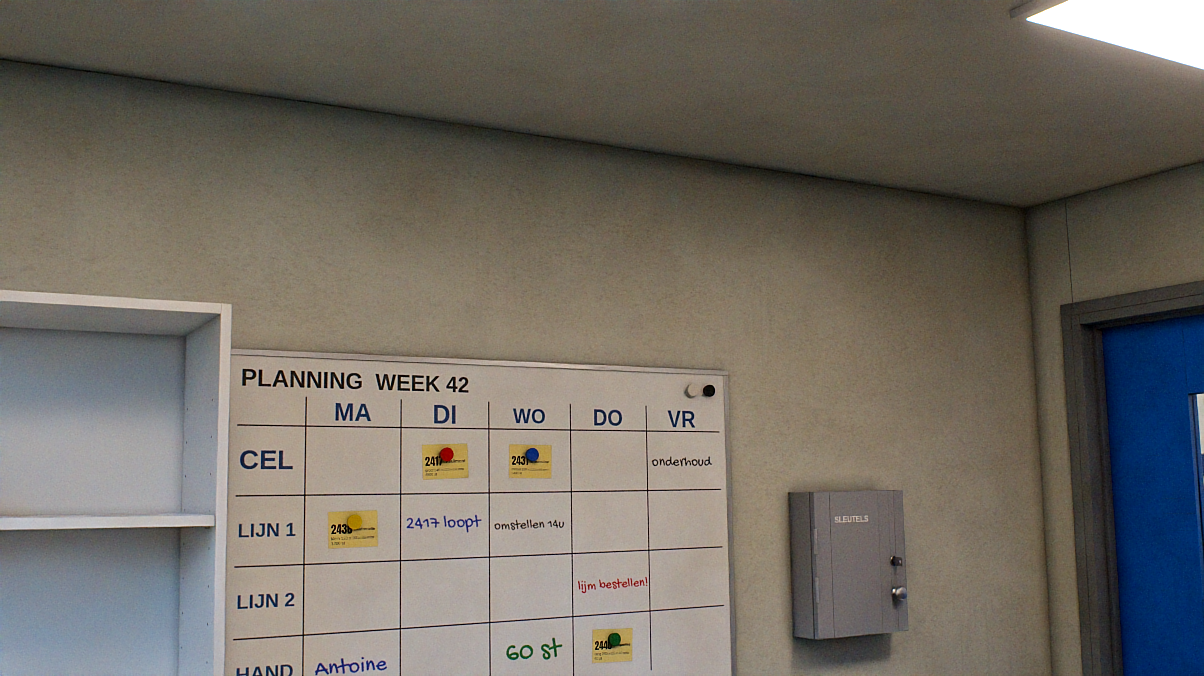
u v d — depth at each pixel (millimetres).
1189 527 3146
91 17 2058
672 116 2676
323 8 2046
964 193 3415
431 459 2556
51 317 2062
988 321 3467
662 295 2916
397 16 2087
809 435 3087
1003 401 3457
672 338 2915
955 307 3407
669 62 2337
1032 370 3535
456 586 2548
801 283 3137
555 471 2698
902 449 3240
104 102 2325
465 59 2302
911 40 2234
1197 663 3100
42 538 2156
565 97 2536
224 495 2016
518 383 2680
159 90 2381
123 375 2262
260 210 2453
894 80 2455
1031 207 3585
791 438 3057
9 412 2155
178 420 2302
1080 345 3389
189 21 2087
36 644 2129
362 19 2097
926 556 3235
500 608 2591
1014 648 3359
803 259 3150
